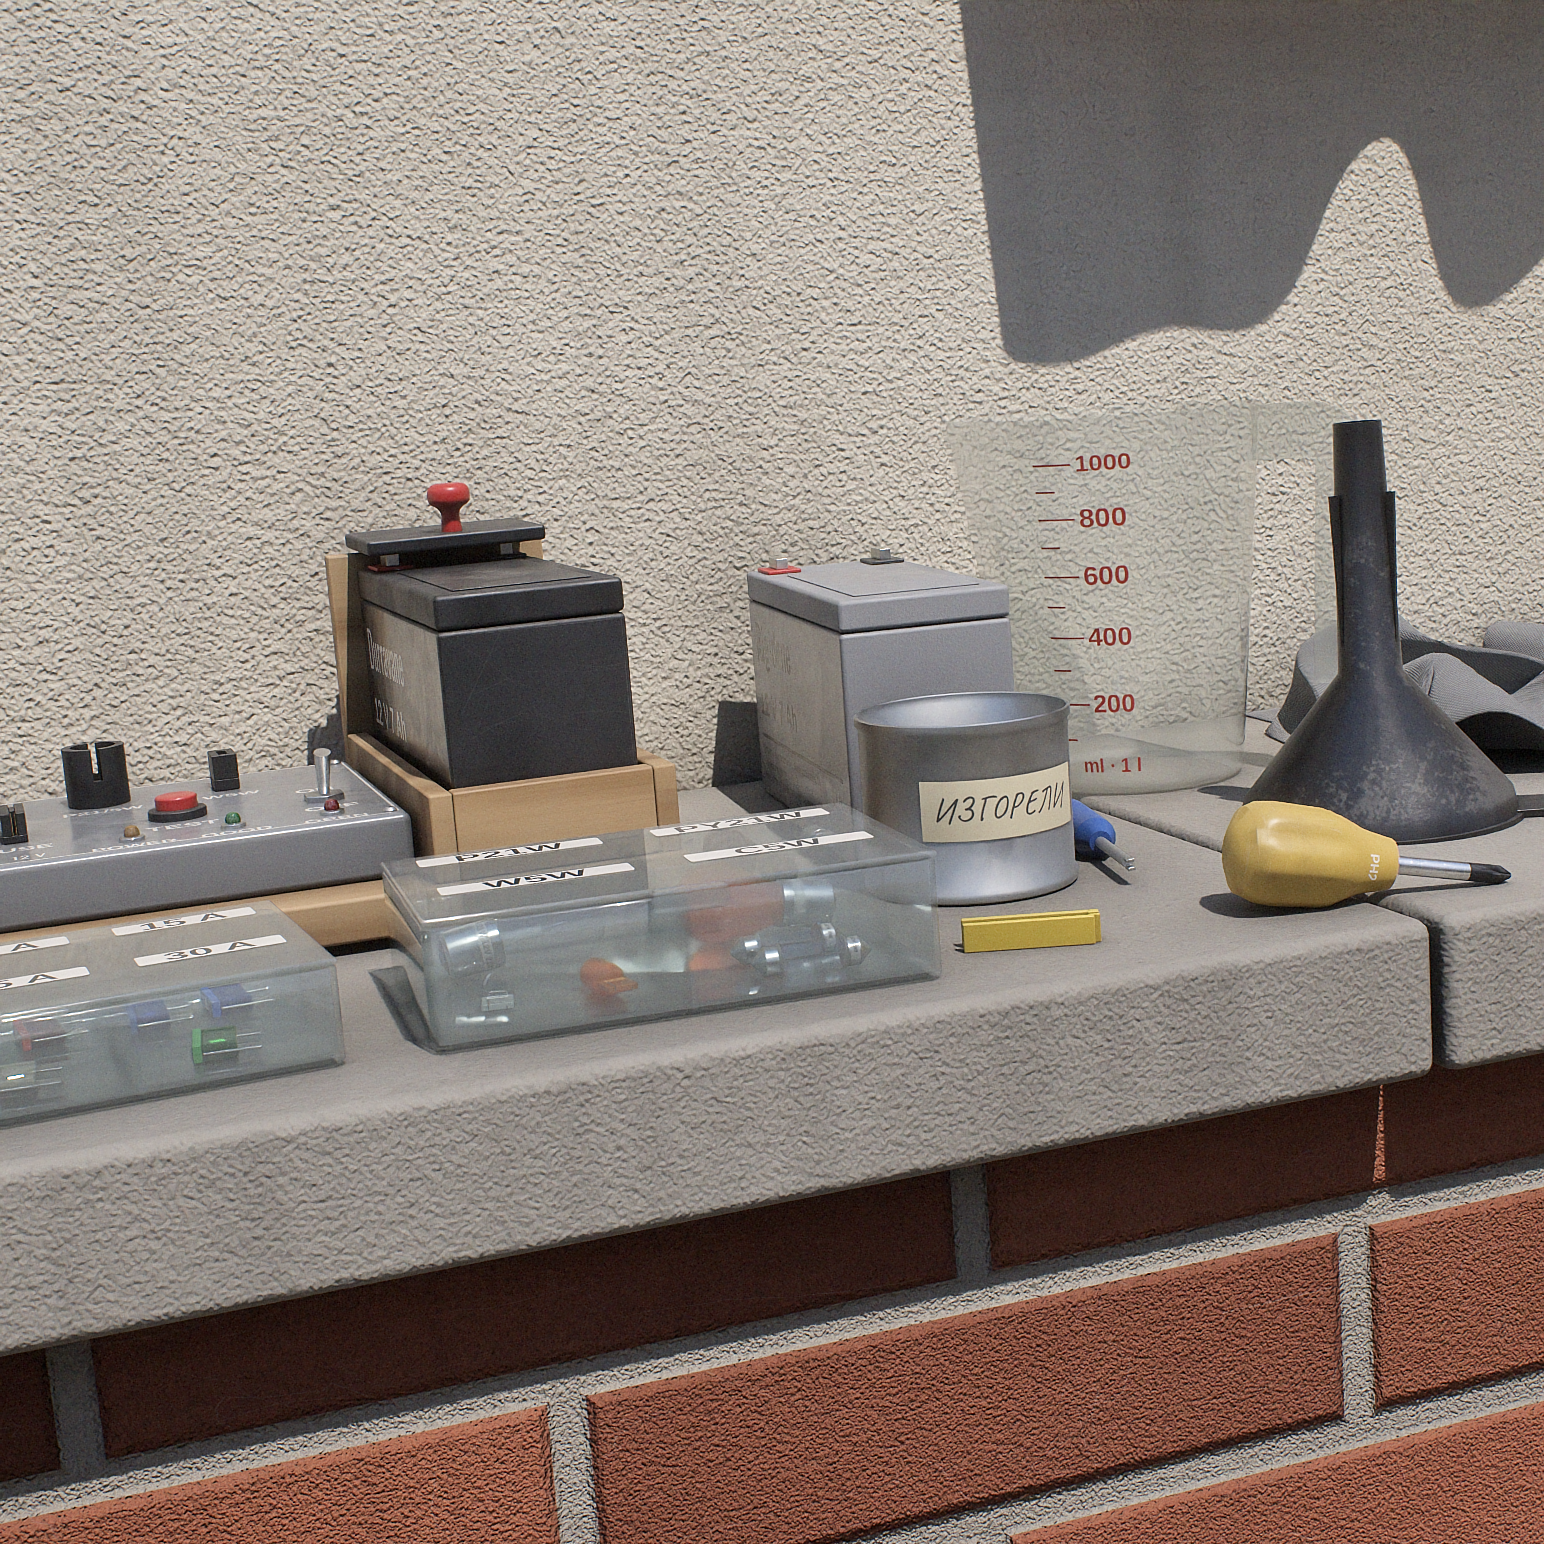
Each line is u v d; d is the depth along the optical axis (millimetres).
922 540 1059
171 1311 610
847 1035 663
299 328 956
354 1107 620
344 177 954
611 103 986
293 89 943
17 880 763
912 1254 713
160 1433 644
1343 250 1110
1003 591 870
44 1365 631
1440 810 829
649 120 992
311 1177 617
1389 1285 773
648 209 997
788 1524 711
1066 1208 728
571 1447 684
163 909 781
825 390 1034
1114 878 808
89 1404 636
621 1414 688
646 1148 647
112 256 929
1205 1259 748
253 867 788
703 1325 693
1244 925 733
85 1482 639
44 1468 634
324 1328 655
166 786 892
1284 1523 772
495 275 980
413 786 808
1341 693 859
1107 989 688
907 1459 722
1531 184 1139
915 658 866
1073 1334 735
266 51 937
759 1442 704
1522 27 1125
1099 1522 748
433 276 971
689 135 999
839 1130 666
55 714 946
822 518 1042
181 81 928
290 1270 619
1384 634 854
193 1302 611
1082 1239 732
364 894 783
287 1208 616
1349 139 1103
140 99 924
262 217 946
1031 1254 726
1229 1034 704
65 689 946
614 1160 644
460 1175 630
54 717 946
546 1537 686
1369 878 743
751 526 1032
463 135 967
